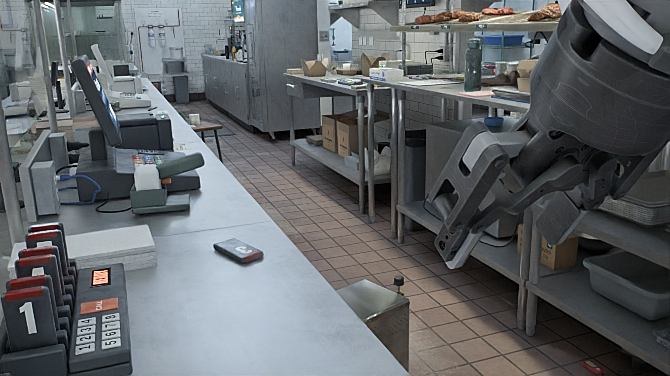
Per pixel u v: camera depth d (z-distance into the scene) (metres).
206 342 0.792
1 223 1.316
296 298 0.915
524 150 0.297
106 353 0.696
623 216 2.147
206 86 10.616
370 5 4.753
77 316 0.788
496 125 3.298
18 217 1.113
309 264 1.045
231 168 5.768
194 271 1.027
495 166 0.285
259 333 0.812
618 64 0.252
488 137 0.288
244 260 1.055
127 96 3.278
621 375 2.241
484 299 2.895
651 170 2.670
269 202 4.607
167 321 0.852
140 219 1.320
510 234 2.979
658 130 0.270
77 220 1.324
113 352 0.698
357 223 4.063
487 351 2.434
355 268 3.308
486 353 2.420
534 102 0.294
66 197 1.514
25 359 0.658
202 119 8.999
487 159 0.284
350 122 5.016
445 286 3.051
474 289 3.007
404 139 3.494
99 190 1.401
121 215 1.353
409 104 4.916
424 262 3.366
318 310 0.874
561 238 0.392
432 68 4.198
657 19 0.225
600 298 2.326
